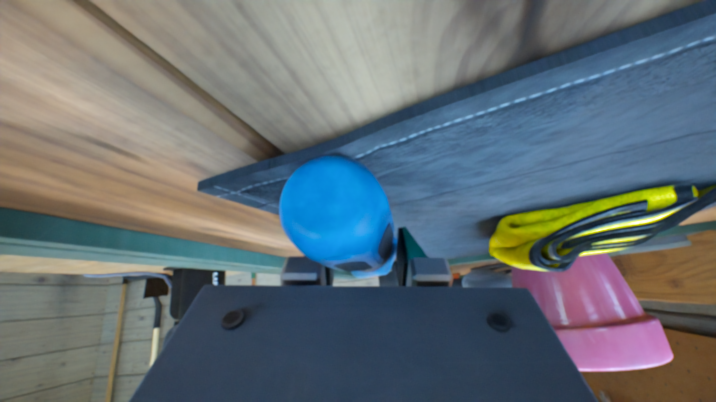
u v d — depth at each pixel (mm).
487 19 53
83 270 429
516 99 71
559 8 52
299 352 75
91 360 2053
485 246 344
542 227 178
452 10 51
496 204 164
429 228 207
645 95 75
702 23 54
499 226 195
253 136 87
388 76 65
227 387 68
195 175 99
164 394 66
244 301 90
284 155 90
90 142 75
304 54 57
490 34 56
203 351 75
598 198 178
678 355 602
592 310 280
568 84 67
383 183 113
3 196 97
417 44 57
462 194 139
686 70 67
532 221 186
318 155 85
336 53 57
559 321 291
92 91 59
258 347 77
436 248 312
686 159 127
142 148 80
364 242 76
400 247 133
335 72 62
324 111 74
